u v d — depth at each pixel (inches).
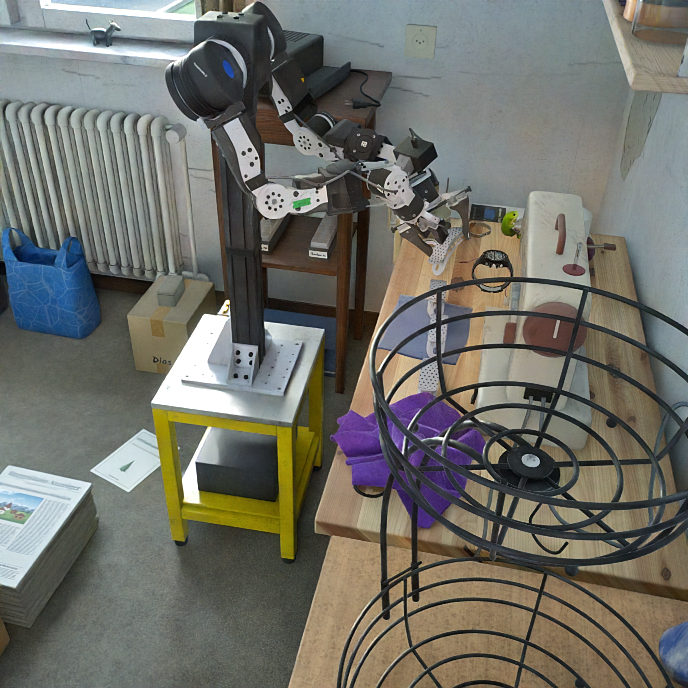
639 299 64.40
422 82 88.65
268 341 71.38
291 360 70.27
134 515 79.28
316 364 73.35
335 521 40.94
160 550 75.68
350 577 32.78
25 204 106.17
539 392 43.70
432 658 29.78
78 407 93.07
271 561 74.90
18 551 67.64
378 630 30.72
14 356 101.19
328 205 52.91
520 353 42.76
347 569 33.12
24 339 104.40
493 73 86.44
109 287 115.13
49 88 99.10
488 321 56.32
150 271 106.61
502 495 15.35
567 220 47.24
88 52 90.63
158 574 73.34
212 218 105.01
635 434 20.90
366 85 82.60
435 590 32.35
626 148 80.63
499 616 31.40
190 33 91.45
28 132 98.30
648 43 36.67
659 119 67.01
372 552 33.90
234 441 74.45
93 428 90.04
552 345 40.49
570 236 45.55
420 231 59.88
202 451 73.20
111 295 114.20
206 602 70.91
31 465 84.84
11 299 103.16
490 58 85.60
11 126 98.19
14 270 100.39
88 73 96.78
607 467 44.86
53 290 100.26
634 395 50.48
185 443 88.32
